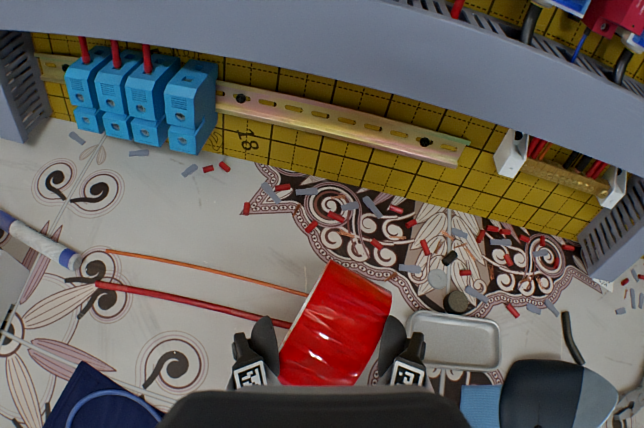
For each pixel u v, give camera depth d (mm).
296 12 219
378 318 230
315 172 395
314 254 355
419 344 206
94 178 366
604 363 322
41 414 242
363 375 301
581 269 382
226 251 345
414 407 51
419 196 394
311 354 219
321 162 384
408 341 218
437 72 231
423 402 52
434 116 322
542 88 221
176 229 350
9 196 340
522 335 333
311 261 351
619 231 355
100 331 289
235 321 313
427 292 348
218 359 294
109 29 243
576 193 349
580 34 238
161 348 291
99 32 245
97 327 291
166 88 282
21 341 270
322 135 359
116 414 255
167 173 381
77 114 311
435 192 386
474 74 226
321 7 214
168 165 386
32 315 284
